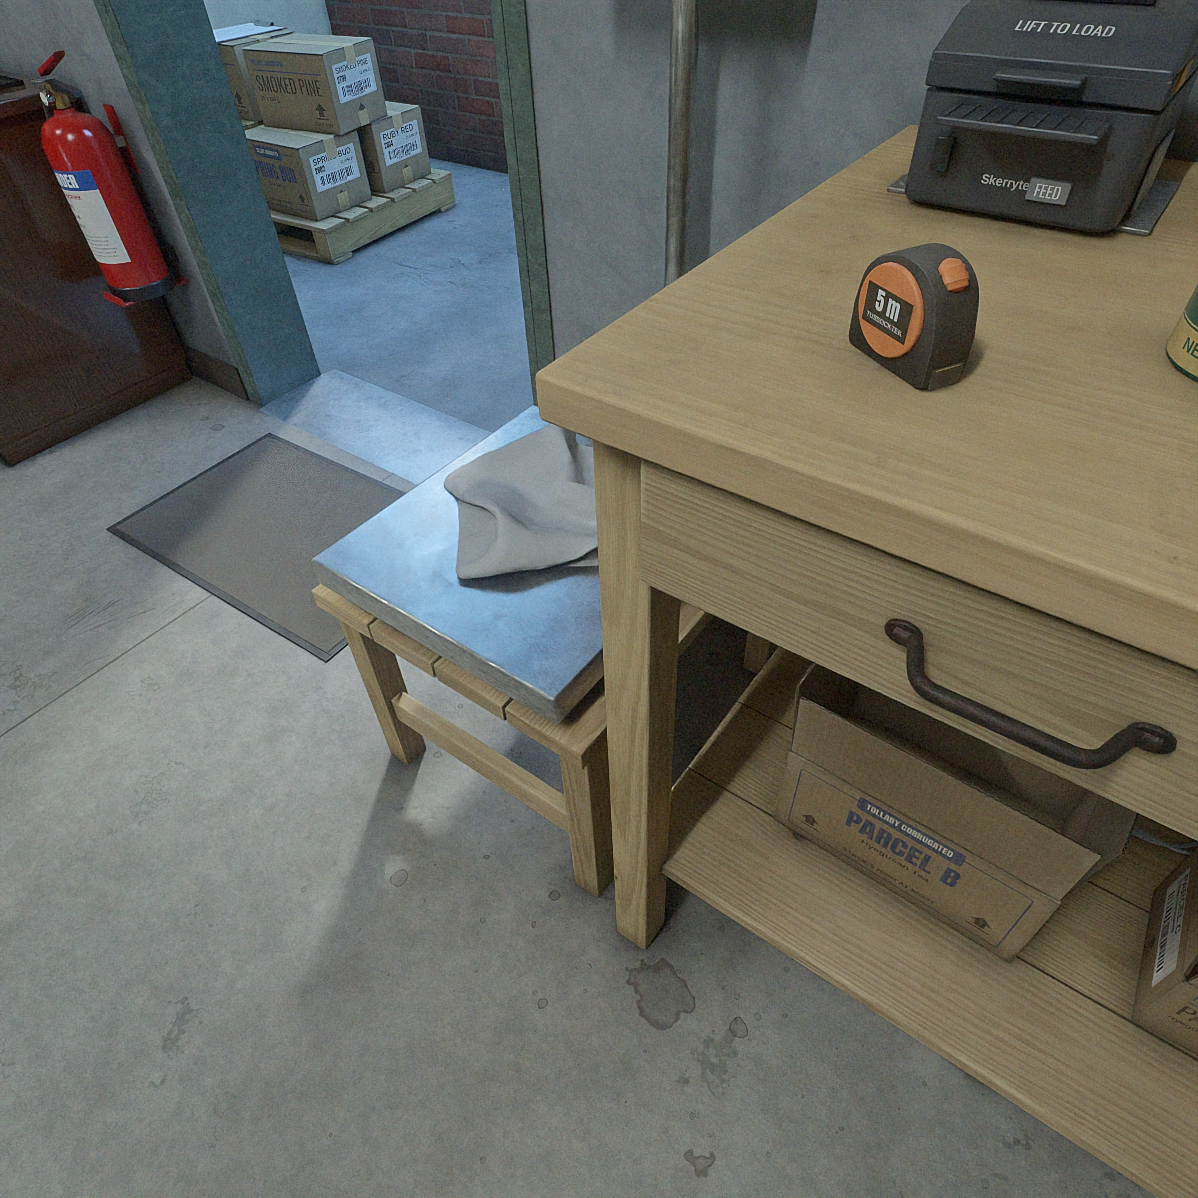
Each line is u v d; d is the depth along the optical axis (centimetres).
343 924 114.1
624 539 58.4
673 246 102.0
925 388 46.2
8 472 200.1
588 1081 98.8
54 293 193.9
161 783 132.3
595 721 89.0
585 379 48.4
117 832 126.1
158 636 156.9
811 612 48.2
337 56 265.2
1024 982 86.4
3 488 195.2
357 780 131.3
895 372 47.1
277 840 124.0
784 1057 99.9
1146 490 38.7
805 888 94.9
